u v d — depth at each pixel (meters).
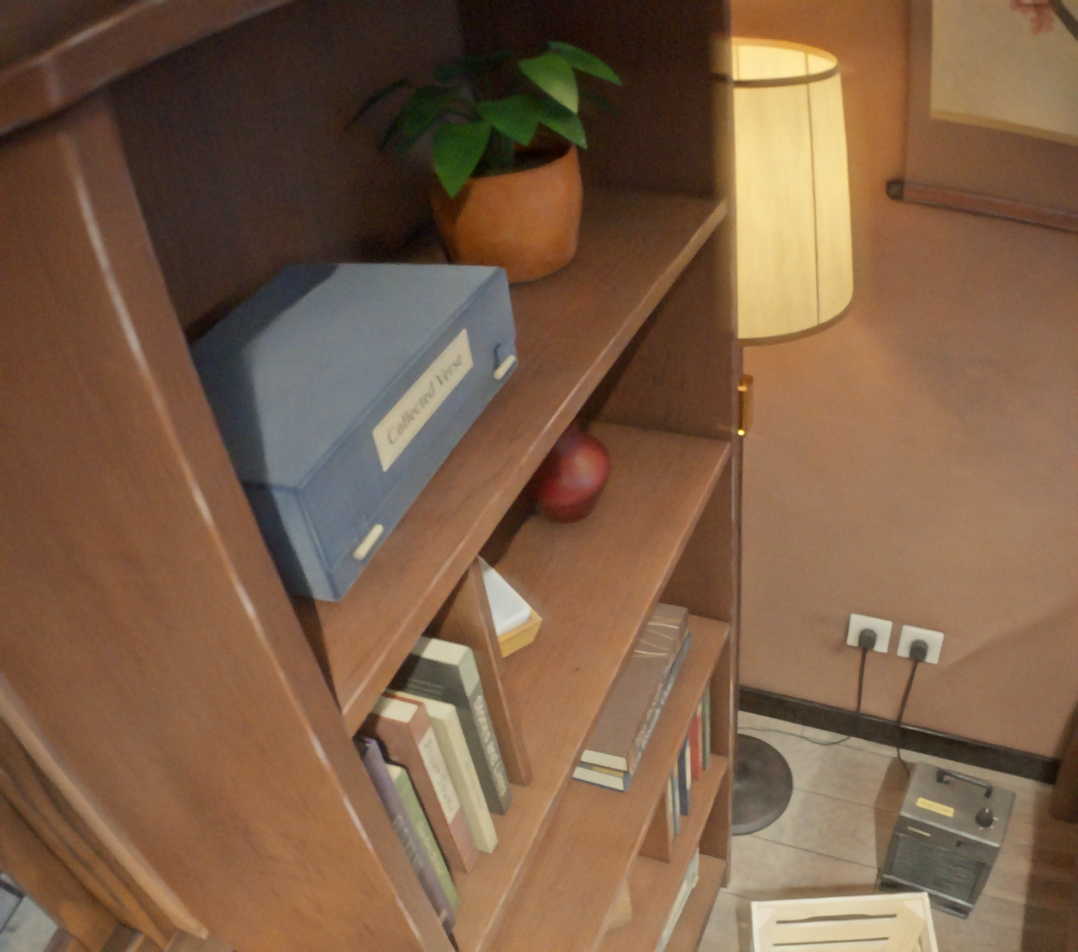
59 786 0.693
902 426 1.599
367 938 0.671
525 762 0.825
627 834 1.181
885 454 1.655
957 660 1.957
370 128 0.782
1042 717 1.984
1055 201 1.191
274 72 0.640
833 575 1.912
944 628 1.906
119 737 0.568
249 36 0.595
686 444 1.166
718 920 1.964
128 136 0.532
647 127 0.892
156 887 0.795
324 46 0.681
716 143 0.882
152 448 0.334
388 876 0.567
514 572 1.032
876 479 1.702
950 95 1.131
